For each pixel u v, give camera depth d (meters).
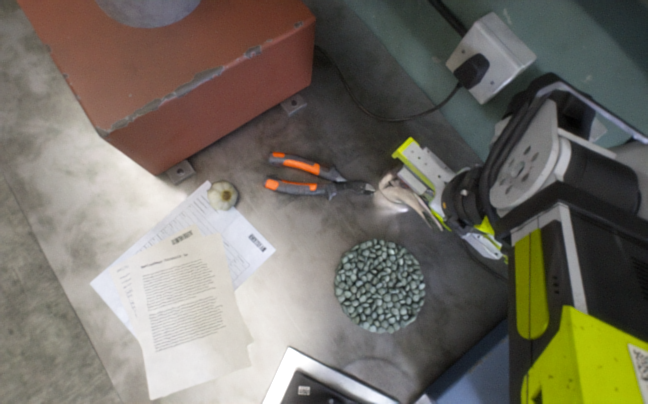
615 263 0.146
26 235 1.311
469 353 0.484
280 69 0.488
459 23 0.460
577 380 0.104
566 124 0.245
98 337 0.478
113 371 0.468
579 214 0.161
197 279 0.504
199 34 0.421
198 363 0.475
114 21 0.419
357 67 0.619
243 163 0.558
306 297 0.508
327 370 0.475
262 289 0.507
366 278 0.485
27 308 1.243
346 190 0.556
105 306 0.489
